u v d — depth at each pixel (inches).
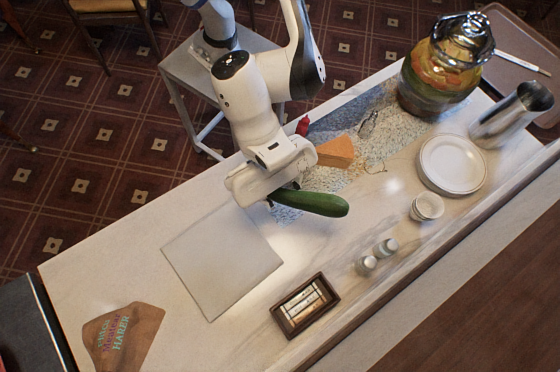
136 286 28.77
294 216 32.08
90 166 71.96
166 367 26.41
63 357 26.50
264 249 30.46
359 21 94.43
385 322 20.89
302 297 28.64
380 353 16.55
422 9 97.82
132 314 26.95
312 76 20.90
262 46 50.21
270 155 20.97
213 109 79.65
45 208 67.66
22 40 85.33
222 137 76.61
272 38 90.05
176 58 48.41
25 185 69.44
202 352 26.97
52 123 75.83
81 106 78.09
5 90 78.83
